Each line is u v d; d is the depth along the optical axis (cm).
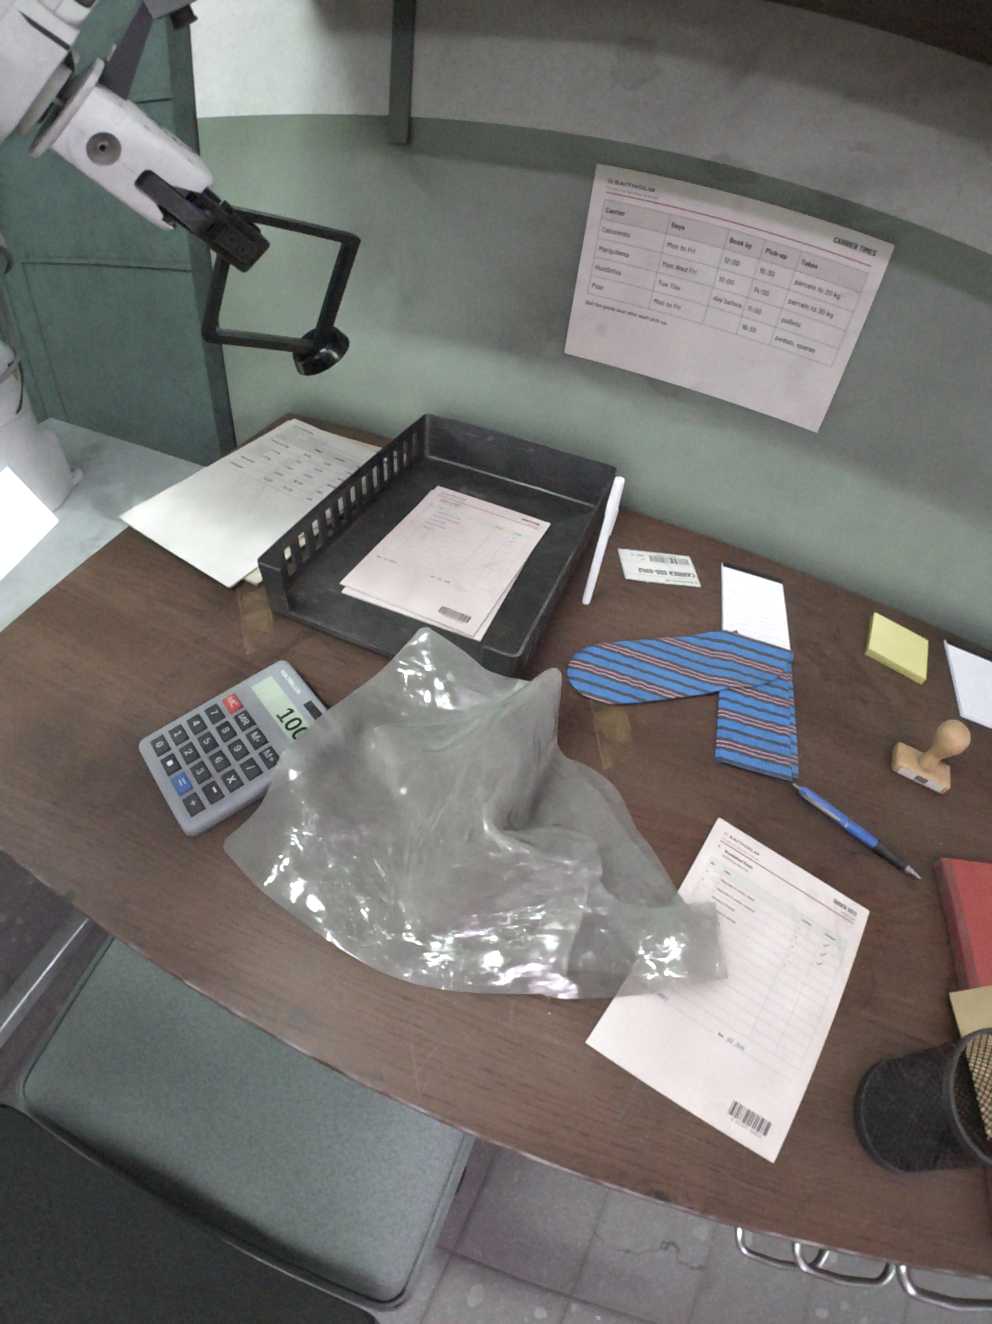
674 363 61.6
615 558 68.9
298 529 57.9
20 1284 21.0
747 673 57.5
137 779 44.6
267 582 54.7
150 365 103.4
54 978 93.1
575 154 50.4
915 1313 64.1
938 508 59.1
